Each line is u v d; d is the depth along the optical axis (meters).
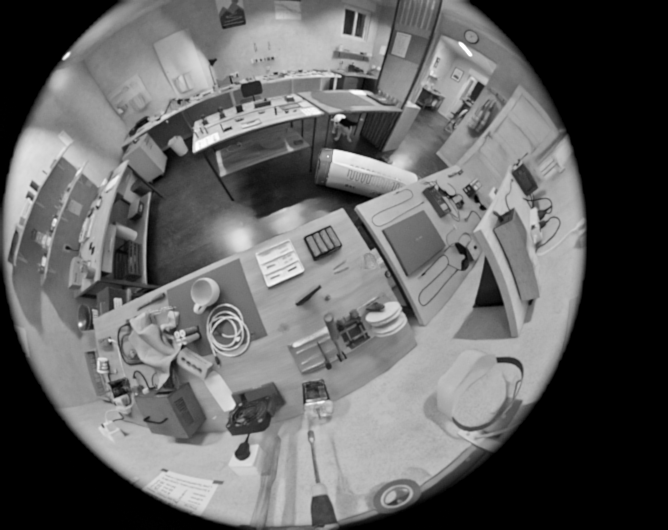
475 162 1.296
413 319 0.497
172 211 1.597
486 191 1.273
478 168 1.285
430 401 0.141
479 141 1.074
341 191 1.621
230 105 2.225
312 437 0.149
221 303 0.415
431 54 0.904
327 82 2.417
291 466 0.111
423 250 0.492
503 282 0.132
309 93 1.279
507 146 0.669
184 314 0.397
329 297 0.393
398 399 0.199
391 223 0.567
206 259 1.343
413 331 0.423
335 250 0.467
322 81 2.371
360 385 0.308
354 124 1.671
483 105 0.751
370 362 0.335
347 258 0.465
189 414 0.224
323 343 0.360
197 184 1.752
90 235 0.645
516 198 0.220
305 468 0.102
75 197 0.593
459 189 0.662
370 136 1.992
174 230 1.485
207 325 0.383
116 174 0.935
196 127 1.059
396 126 1.496
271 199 1.594
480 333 0.185
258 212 1.533
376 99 1.216
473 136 1.209
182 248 1.394
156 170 1.708
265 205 1.565
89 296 0.581
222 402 0.288
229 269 0.457
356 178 1.298
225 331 0.382
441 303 0.423
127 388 0.231
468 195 0.631
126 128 1.393
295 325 0.391
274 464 0.101
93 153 0.792
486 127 0.916
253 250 0.483
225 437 0.215
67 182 0.473
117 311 0.378
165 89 1.359
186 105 1.522
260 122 0.959
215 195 1.654
